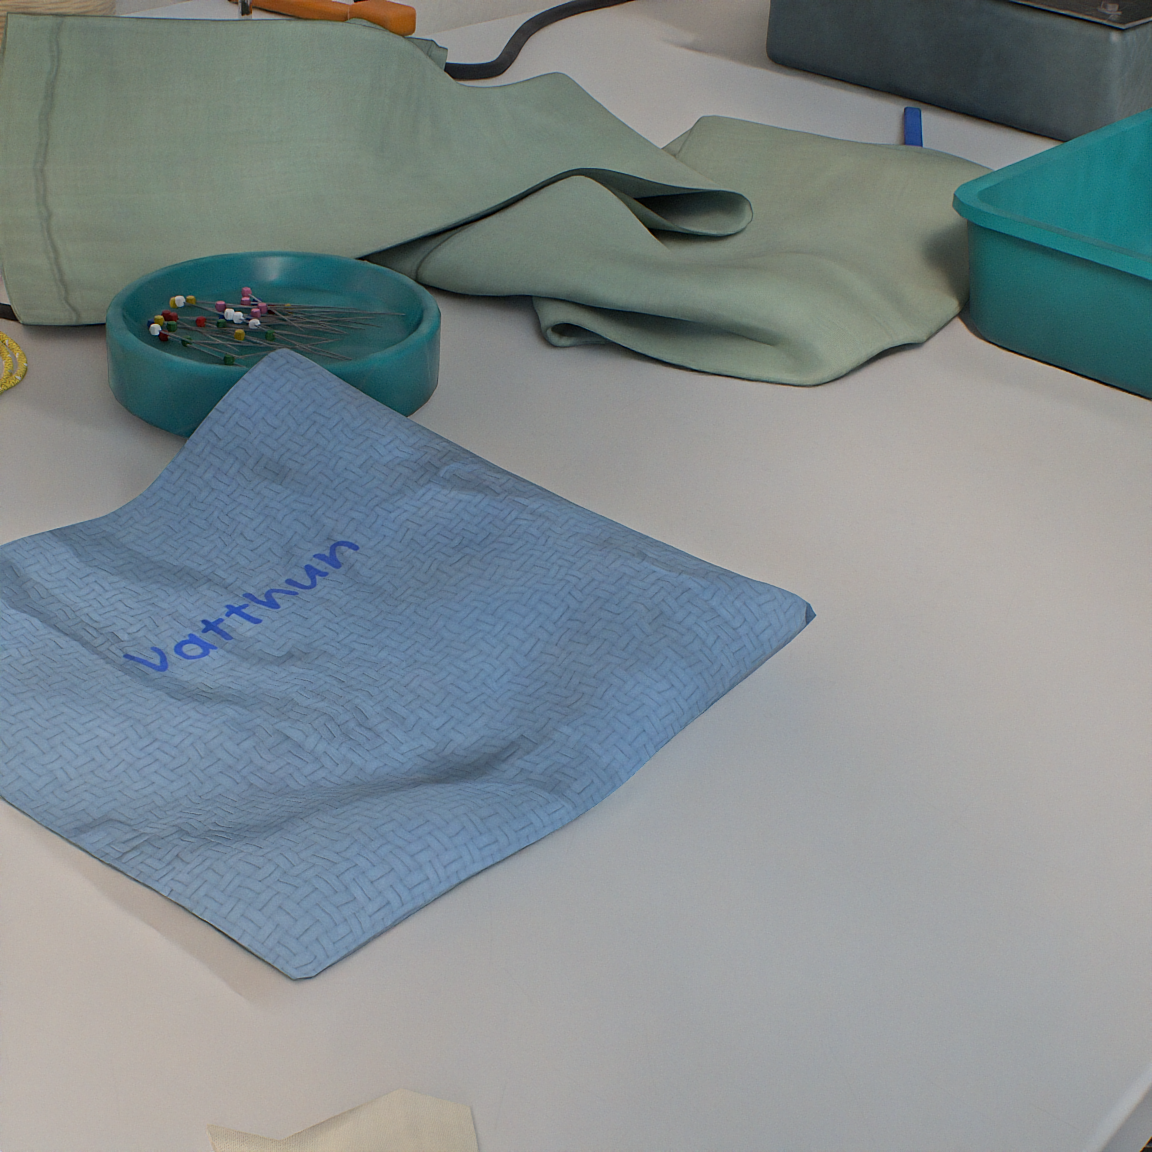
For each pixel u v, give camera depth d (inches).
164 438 21.62
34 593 18.02
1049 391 23.83
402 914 14.23
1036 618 18.94
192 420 21.15
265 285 23.85
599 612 17.12
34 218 24.96
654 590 17.21
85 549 18.80
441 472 19.16
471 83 34.83
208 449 19.79
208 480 19.64
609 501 20.70
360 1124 12.48
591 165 28.98
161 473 19.81
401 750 16.29
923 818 16.01
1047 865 15.50
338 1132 12.37
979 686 17.81
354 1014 13.75
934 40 34.34
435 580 18.08
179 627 17.91
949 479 21.53
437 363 22.41
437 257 25.13
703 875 15.27
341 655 17.42
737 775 16.46
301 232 26.17
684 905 14.94
